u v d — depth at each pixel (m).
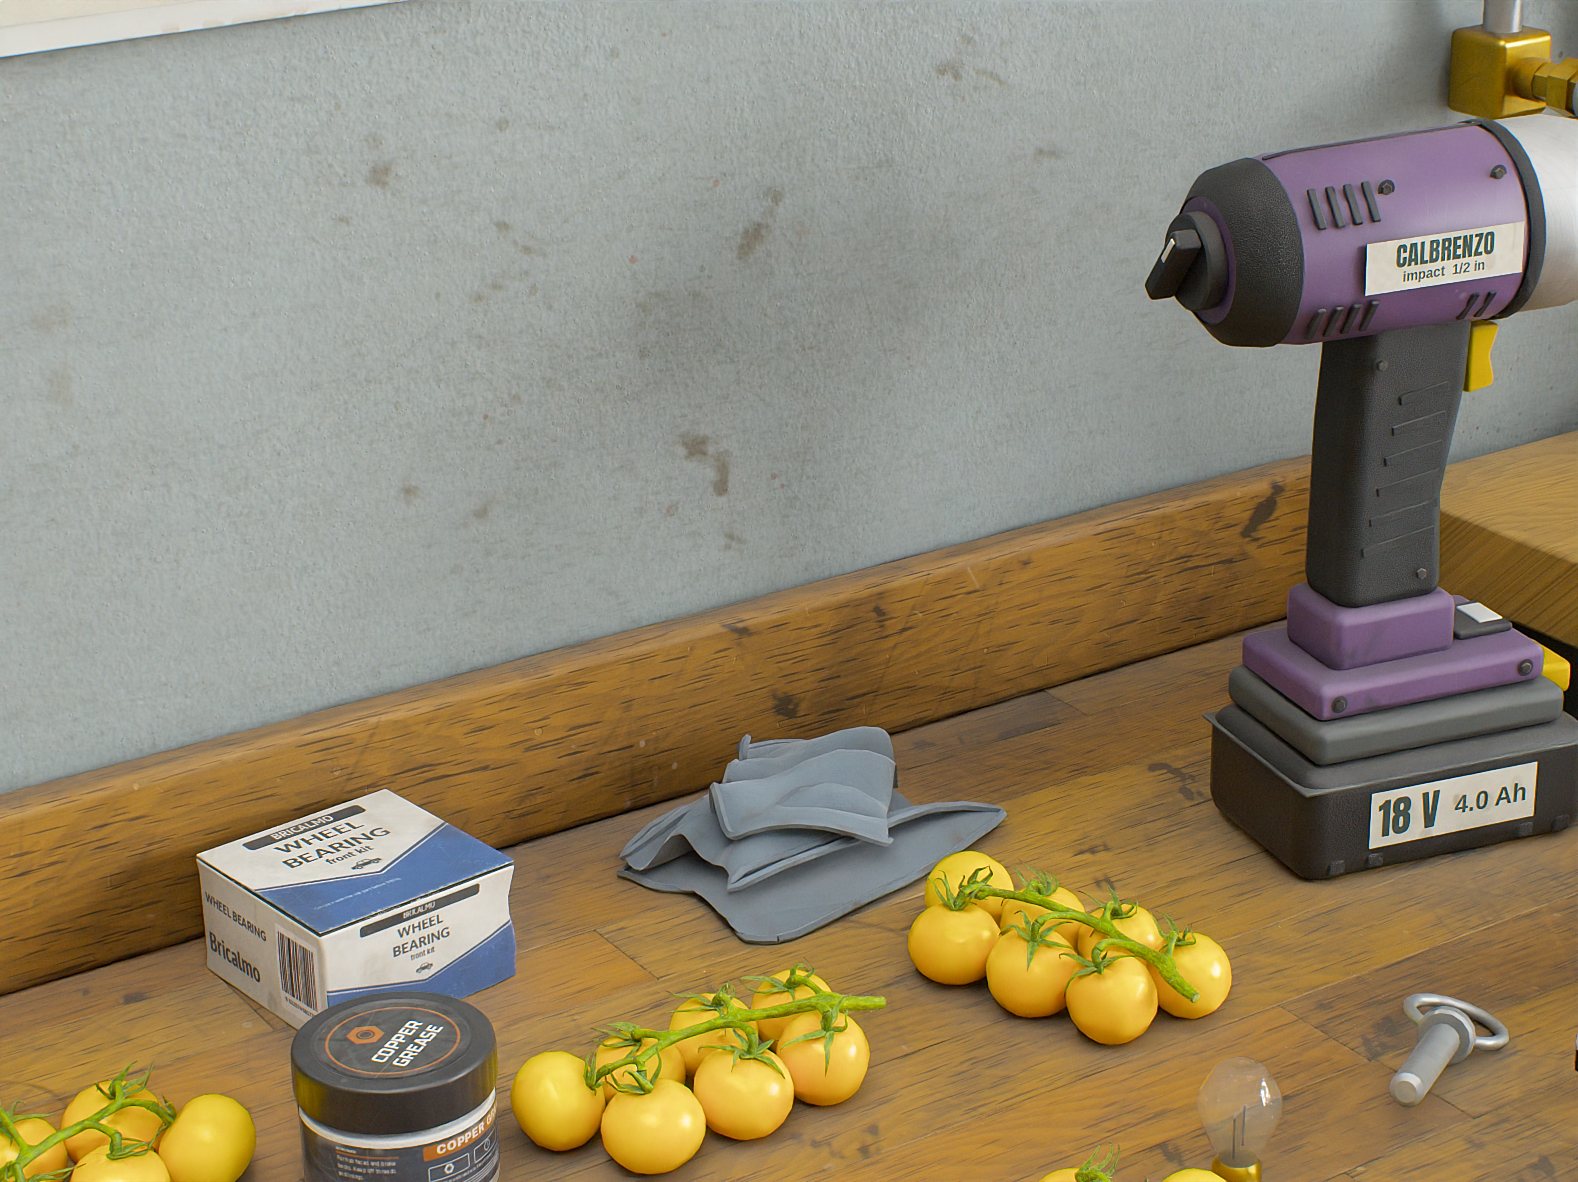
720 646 1.230
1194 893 1.162
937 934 1.087
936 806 1.192
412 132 1.114
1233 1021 1.075
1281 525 1.379
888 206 1.238
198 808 1.123
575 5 1.134
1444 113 1.389
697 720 1.235
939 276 1.262
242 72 1.072
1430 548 1.156
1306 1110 1.021
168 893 1.127
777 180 1.205
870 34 1.208
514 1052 1.064
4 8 1.013
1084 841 1.203
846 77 1.208
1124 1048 1.059
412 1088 0.946
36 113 1.036
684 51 1.165
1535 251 1.104
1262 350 1.372
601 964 1.120
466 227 1.137
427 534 1.167
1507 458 1.443
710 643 1.227
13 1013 1.095
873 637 1.271
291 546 1.137
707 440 1.224
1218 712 1.208
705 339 1.209
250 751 1.129
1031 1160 0.996
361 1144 0.953
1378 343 1.117
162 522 1.106
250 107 1.077
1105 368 1.325
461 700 1.171
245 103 1.076
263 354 1.108
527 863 1.194
